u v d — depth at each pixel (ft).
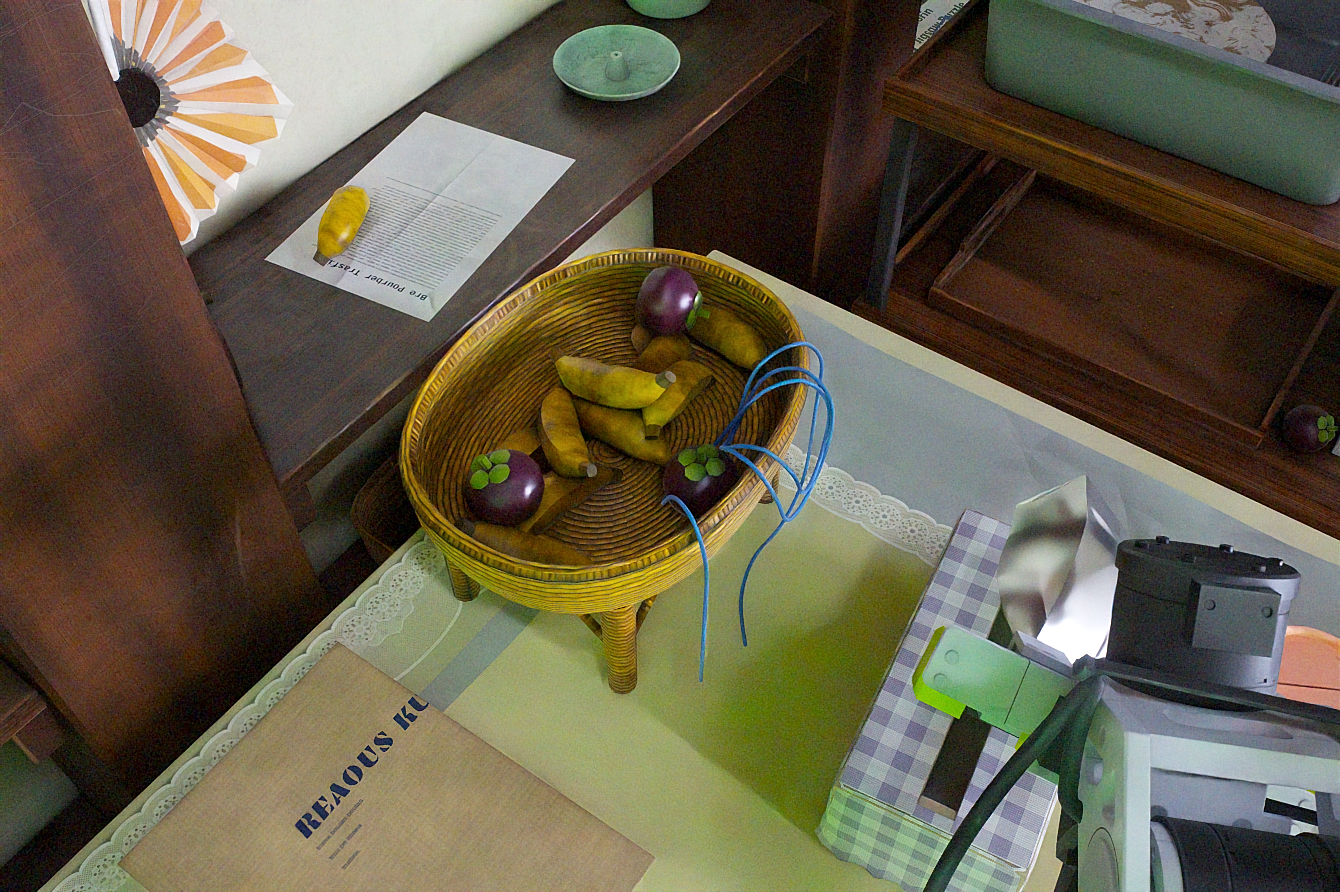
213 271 3.582
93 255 2.274
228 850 2.727
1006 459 3.443
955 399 3.593
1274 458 4.540
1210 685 1.183
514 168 3.879
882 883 2.681
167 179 2.847
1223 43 4.204
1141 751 1.118
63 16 2.015
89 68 2.096
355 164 3.902
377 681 2.995
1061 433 3.510
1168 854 1.092
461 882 2.675
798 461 3.449
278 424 3.197
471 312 3.460
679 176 5.552
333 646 3.060
